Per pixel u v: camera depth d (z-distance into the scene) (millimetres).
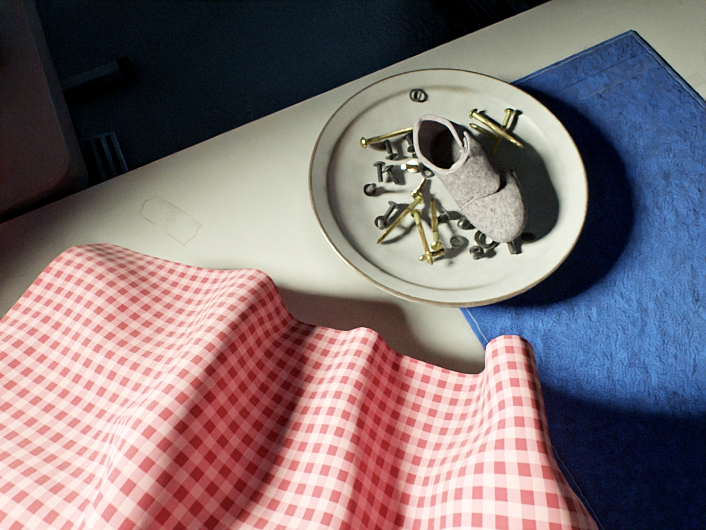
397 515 233
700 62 533
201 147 502
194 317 328
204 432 239
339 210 428
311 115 516
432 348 411
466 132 390
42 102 532
